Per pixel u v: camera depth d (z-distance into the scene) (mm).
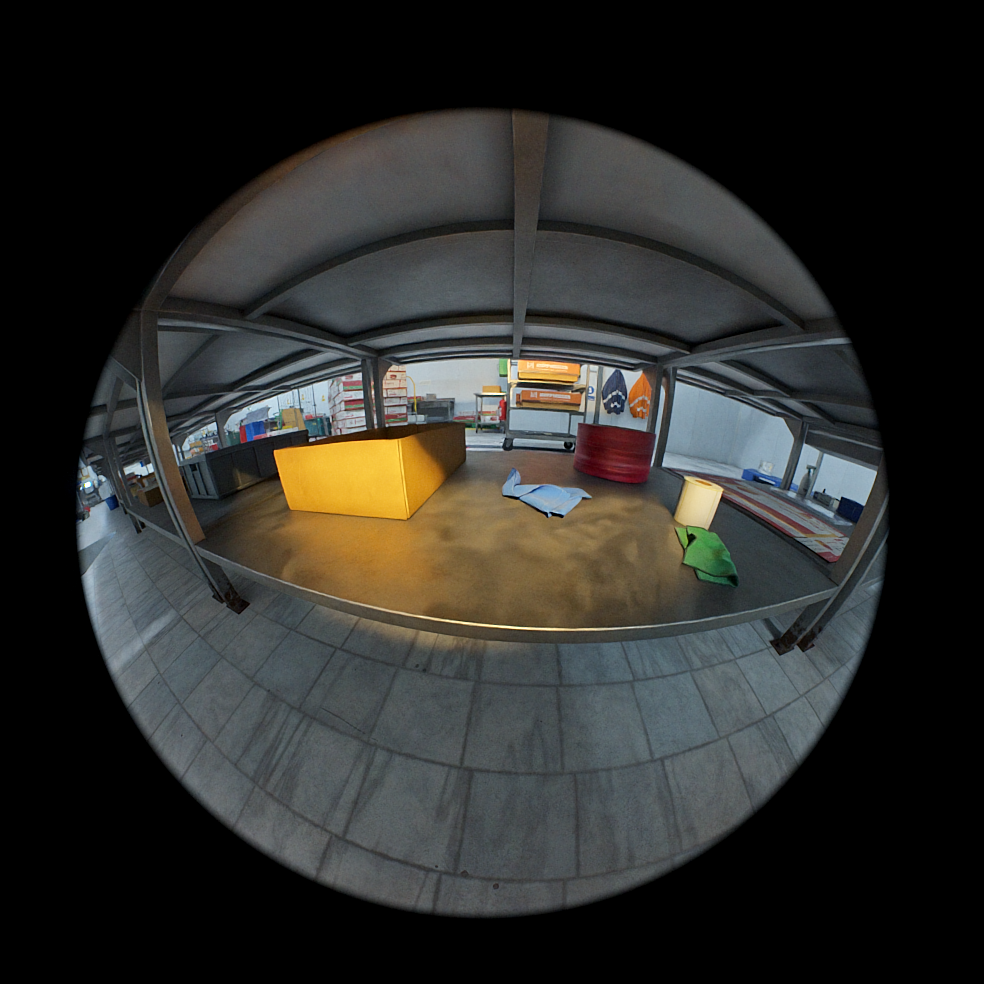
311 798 125
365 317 603
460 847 106
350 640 398
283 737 190
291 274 257
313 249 212
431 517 455
